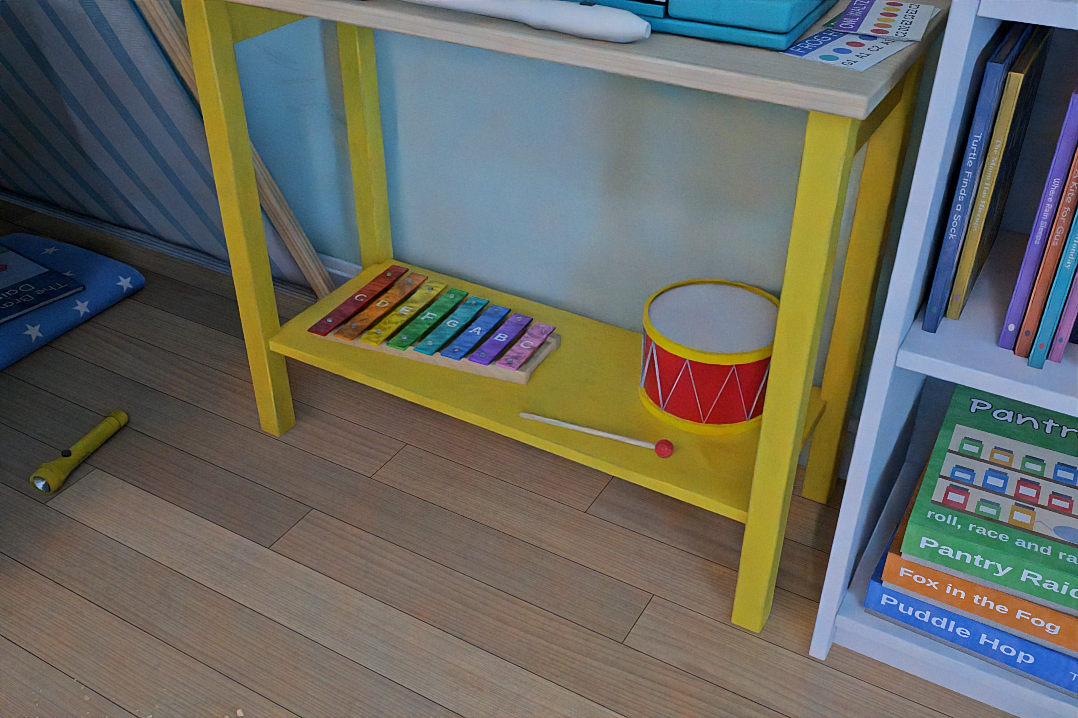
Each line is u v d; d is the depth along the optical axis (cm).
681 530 128.0
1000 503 100.5
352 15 98.2
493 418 121.0
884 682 109.1
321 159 157.4
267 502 132.0
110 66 131.5
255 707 106.1
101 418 146.4
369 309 136.3
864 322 116.6
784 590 119.8
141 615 116.3
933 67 106.5
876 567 106.6
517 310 141.2
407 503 131.9
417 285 141.8
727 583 120.7
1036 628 97.3
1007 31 93.0
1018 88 81.1
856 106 78.3
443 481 135.5
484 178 143.3
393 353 131.6
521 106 134.4
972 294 96.9
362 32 133.7
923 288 92.9
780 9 83.8
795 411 97.2
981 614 99.7
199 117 133.1
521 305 142.3
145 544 125.6
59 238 191.9
